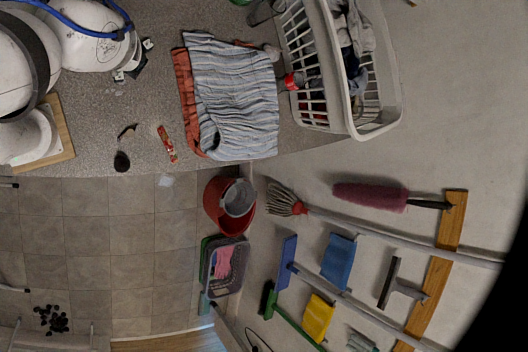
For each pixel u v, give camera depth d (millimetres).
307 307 515
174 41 634
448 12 181
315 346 363
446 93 209
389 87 402
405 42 354
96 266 1307
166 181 1416
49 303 1239
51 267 1300
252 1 664
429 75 271
